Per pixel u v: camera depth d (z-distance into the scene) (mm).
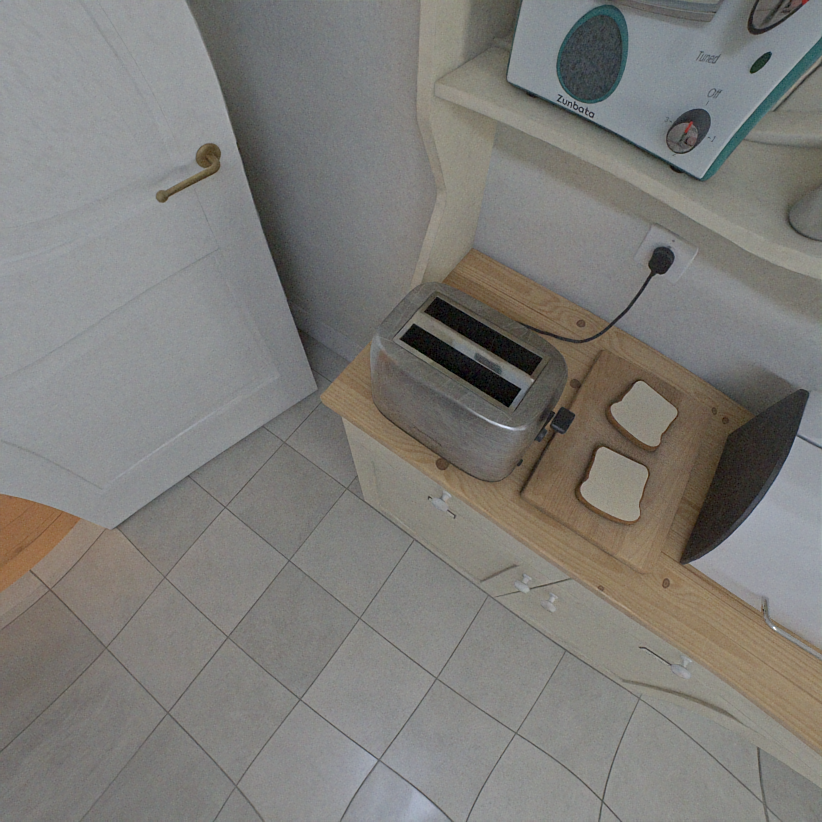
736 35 333
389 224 1045
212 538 1494
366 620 1404
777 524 539
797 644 557
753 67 335
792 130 431
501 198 801
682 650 609
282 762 1215
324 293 1520
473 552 1094
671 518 659
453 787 1203
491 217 849
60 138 641
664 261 659
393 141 846
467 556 1175
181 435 1393
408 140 823
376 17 653
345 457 1630
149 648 1331
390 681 1331
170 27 630
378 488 1221
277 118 979
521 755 1242
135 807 1183
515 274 881
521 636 1396
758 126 451
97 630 1344
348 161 963
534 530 668
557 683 1336
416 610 1421
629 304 757
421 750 1246
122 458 1273
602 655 1114
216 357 1243
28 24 588
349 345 1694
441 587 1452
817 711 580
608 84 387
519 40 410
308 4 709
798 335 628
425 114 505
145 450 1327
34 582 1399
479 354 572
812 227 375
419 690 1322
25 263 717
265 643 1363
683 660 702
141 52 628
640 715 1291
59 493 1167
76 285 797
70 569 1419
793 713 575
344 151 946
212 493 1559
